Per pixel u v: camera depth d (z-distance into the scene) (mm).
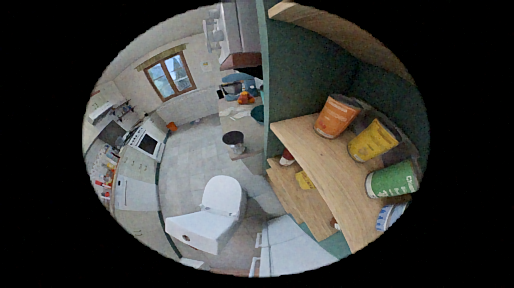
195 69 1118
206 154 1407
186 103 1699
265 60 94
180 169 1194
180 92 1416
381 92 81
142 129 954
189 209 720
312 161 143
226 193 626
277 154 465
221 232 224
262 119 556
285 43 62
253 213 751
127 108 726
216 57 1050
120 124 580
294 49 73
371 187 63
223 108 735
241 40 86
